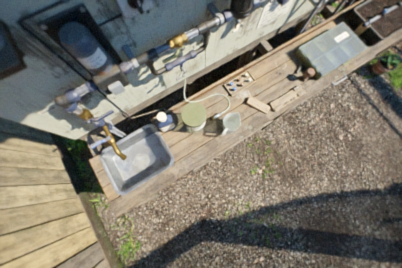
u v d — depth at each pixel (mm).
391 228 1692
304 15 1297
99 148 1108
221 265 1607
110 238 1644
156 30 695
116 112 1022
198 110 931
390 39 1250
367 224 1696
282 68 1190
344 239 1663
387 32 1178
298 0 1061
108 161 1085
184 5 668
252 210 1711
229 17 708
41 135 1568
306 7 1186
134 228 1665
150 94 1057
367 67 2068
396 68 2057
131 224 1672
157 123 958
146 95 1043
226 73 2029
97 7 517
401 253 1646
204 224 1677
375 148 1856
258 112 1119
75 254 1265
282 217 1692
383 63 1919
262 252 1634
